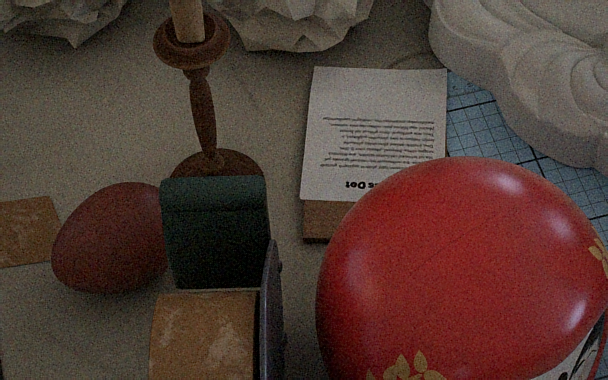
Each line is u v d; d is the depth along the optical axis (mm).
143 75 903
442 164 686
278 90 891
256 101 886
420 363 636
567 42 844
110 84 900
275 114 880
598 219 820
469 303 632
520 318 631
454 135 860
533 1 864
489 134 859
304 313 796
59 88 901
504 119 866
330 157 850
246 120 878
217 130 875
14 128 884
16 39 927
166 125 879
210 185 710
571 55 829
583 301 644
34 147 874
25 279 818
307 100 885
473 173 674
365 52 905
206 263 737
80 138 876
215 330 635
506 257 639
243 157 854
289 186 847
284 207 839
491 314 630
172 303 654
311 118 867
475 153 852
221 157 825
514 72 845
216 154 821
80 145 873
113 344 790
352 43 910
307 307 798
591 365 683
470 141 857
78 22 904
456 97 877
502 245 642
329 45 878
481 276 635
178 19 716
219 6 872
